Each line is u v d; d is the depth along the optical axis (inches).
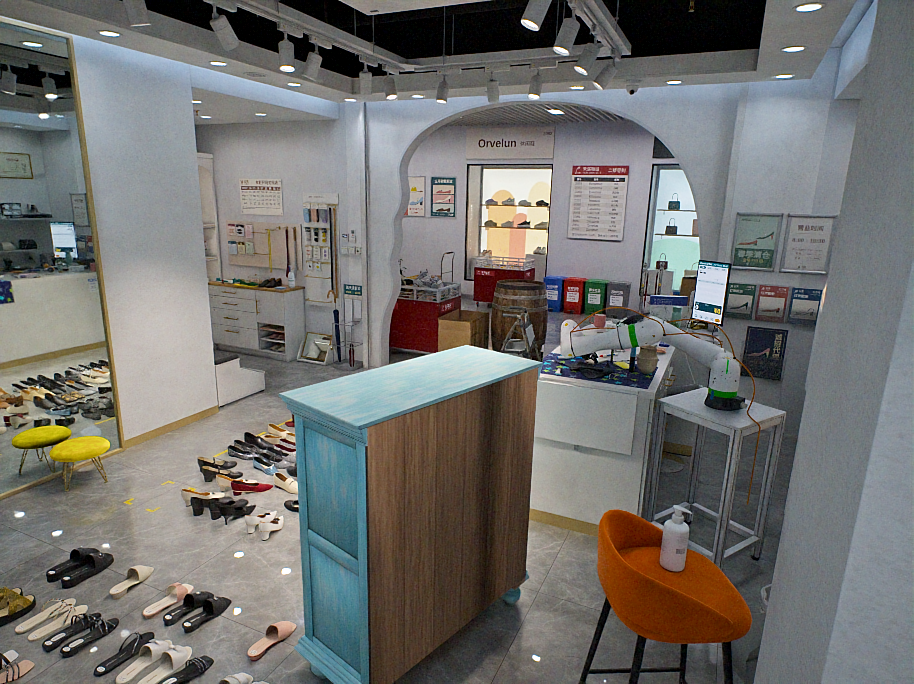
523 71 180.85
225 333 270.19
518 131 389.87
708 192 186.28
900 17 33.77
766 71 155.58
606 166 371.63
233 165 264.94
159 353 174.36
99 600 105.79
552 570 117.69
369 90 163.20
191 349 184.79
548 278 388.56
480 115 357.87
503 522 97.31
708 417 111.06
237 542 124.44
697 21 167.01
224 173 268.17
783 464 168.91
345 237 246.89
